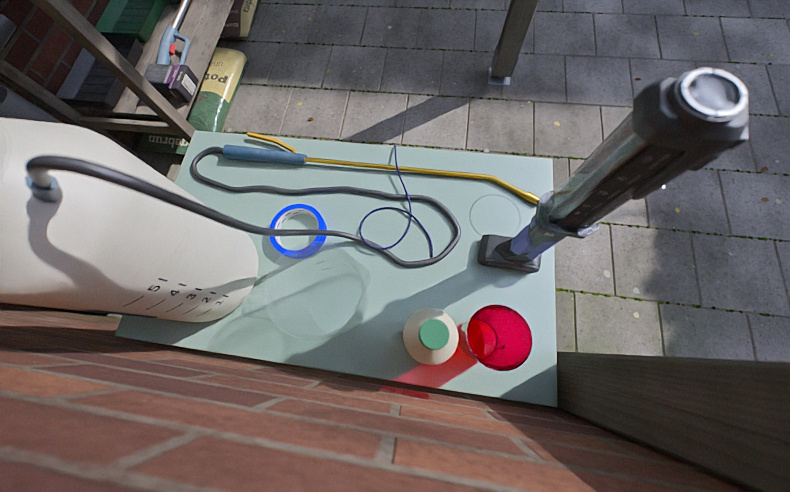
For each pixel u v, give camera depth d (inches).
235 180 23.09
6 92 40.10
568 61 58.78
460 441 9.35
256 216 22.03
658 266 45.91
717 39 57.97
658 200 49.07
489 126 55.47
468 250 20.20
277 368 19.29
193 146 24.32
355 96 59.64
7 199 8.69
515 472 7.44
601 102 55.45
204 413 8.42
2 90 39.78
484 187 21.52
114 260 10.93
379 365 18.39
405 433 9.33
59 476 4.54
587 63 58.33
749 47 56.94
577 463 8.88
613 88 56.20
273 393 12.11
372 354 18.61
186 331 19.81
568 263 46.96
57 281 9.98
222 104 57.46
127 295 12.47
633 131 7.68
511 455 8.71
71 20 30.57
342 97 59.80
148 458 5.47
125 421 7.02
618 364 13.83
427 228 20.87
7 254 9.04
